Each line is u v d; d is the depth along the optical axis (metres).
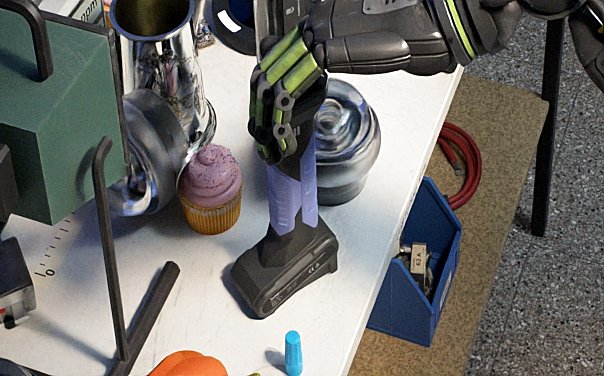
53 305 1.308
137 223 1.368
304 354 1.260
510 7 1.002
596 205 2.603
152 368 1.257
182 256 1.339
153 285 1.318
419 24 1.016
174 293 1.311
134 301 1.307
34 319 1.298
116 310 1.212
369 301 1.299
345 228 1.353
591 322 2.434
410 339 2.073
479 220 2.222
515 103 2.384
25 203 1.148
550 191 2.629
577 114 2.754
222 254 1.338
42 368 1.263
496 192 2.258
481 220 2.222
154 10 1.415
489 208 2.237
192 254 1.340
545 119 2.377
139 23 1.419
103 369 1.259
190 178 1.334
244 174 1.403
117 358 1.247
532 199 2.618
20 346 1.279
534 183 2.494
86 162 1.162
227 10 1.532
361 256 1.330
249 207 1.375
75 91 1.121
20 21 1.151
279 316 1.289
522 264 2.521
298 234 1.271
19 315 1.281
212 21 1.552
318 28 1.030
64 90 1.113
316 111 1.205
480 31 1.007
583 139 2.710
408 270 2.118
